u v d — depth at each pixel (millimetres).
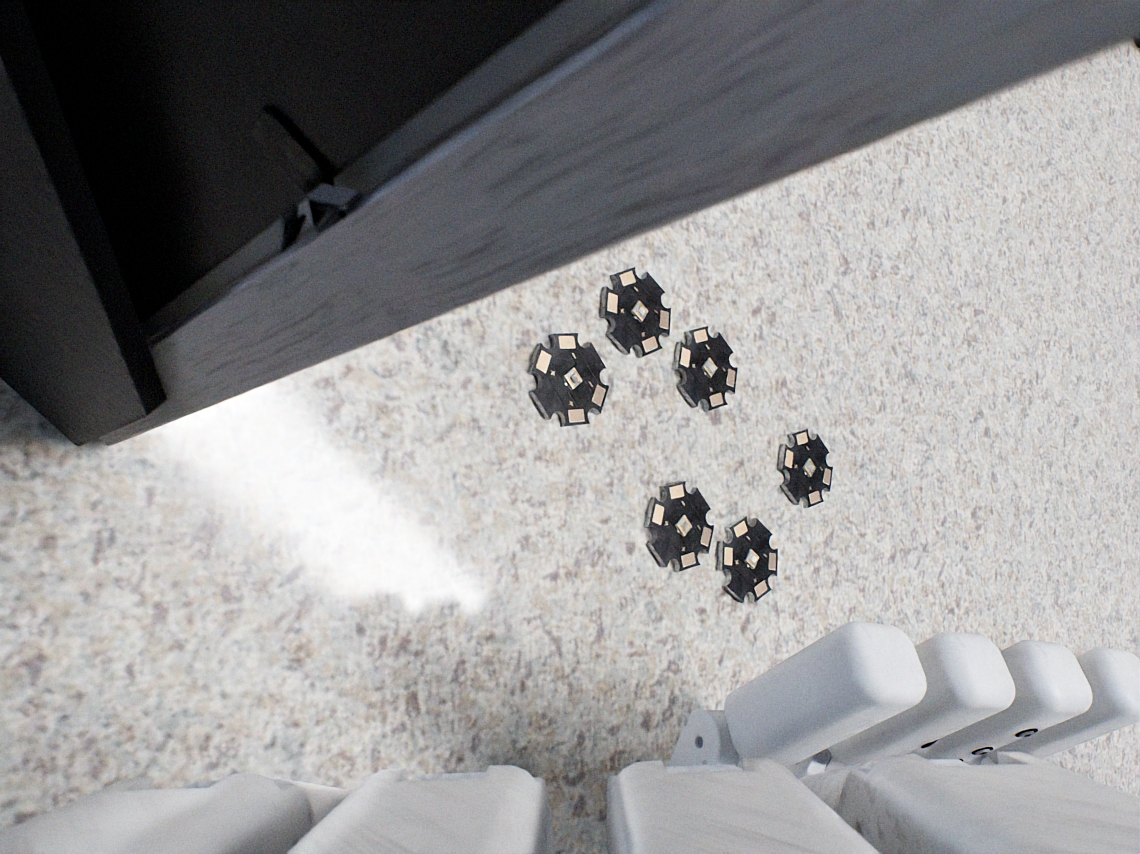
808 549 248
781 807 58
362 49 56
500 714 184
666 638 213
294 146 66
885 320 281
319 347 79
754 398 241
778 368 248
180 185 80
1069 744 169
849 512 260
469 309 190
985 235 323
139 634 146
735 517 232
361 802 63
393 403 177
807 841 51
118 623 144
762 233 249
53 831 58
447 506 182
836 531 256
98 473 145
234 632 155
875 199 284
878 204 285
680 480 221
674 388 223
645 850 51
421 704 174
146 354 102
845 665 128
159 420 120
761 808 58
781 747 139
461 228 57
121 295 93
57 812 63
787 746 138
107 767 142
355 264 67
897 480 276
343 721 165
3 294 106
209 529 154
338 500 168
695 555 219
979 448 306
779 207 255
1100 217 382
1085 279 368
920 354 290
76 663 140
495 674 185
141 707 145
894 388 280
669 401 222
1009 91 344
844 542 257
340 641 166
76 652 141
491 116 53
